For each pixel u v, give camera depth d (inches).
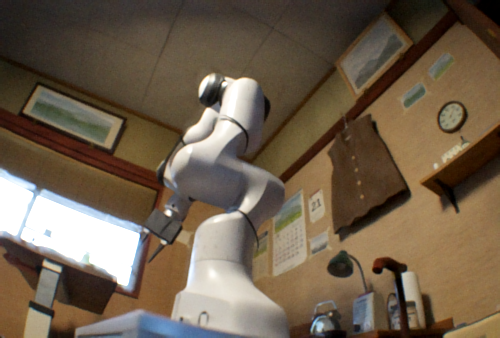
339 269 41.63
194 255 19.21
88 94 88.61
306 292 58.55
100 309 45.64
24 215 61.41
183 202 43.57
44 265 26.10
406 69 53.55
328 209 62.52
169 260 75.74
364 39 64.60
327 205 63.33
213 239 19.06
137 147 89.62
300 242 66.96
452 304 30.72
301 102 90.41
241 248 19.17
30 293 51.05
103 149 81.08
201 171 21.59
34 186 65.75
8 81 73.13
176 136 100.63
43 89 76.34
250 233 20.56
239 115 25.75
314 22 70.79
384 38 59.35
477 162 32.97
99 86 87.88
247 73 83.98
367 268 46.99
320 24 71.09
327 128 74.02
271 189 23.80
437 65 46.38
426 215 40.26
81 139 78.47
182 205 43.26
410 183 45.21
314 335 29.24
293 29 72.75
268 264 75.99
